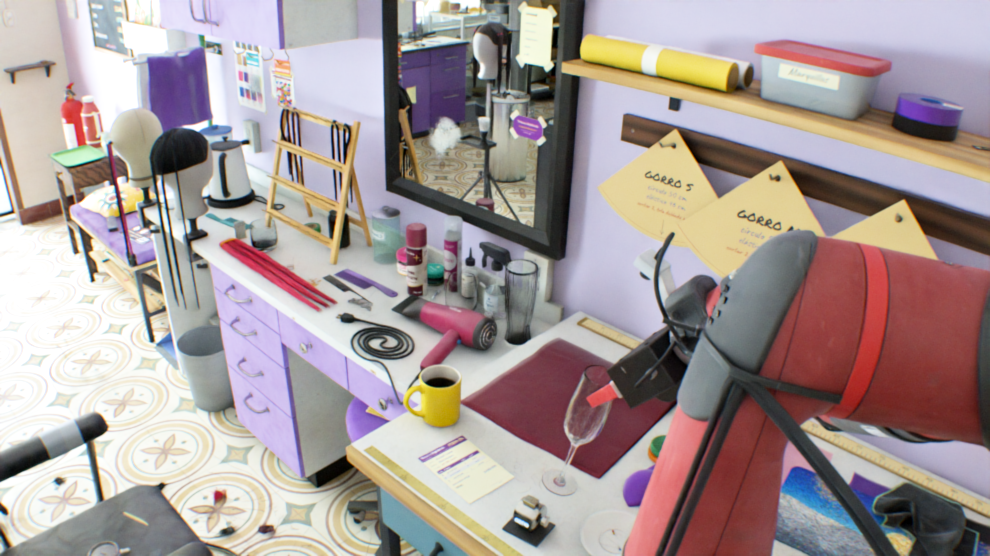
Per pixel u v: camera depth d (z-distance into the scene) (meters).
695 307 0.838
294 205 2.537
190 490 2.348
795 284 0.364
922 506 1.165
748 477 0.382
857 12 1.109
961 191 1.087
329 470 2.412
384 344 1.760
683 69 1.173
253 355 2.243
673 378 0.854
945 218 1.105
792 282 0.365
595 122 1.575
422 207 2.098
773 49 1.063
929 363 0.341
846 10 1.121
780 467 0.398
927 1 1.026
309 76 2.283
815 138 1.240
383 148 2.135
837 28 1.143
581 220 1.700
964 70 1.022
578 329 1.696
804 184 1.268
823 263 0.366
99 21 3.481
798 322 0.361
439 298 1.971
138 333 3.210
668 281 0.886
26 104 4.044
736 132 1.348
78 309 3.380
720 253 1.405
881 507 1.159
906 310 0.345
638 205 1.529
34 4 3.866
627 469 1.272
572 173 1.671
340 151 2.083
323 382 2.244
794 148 1.276
